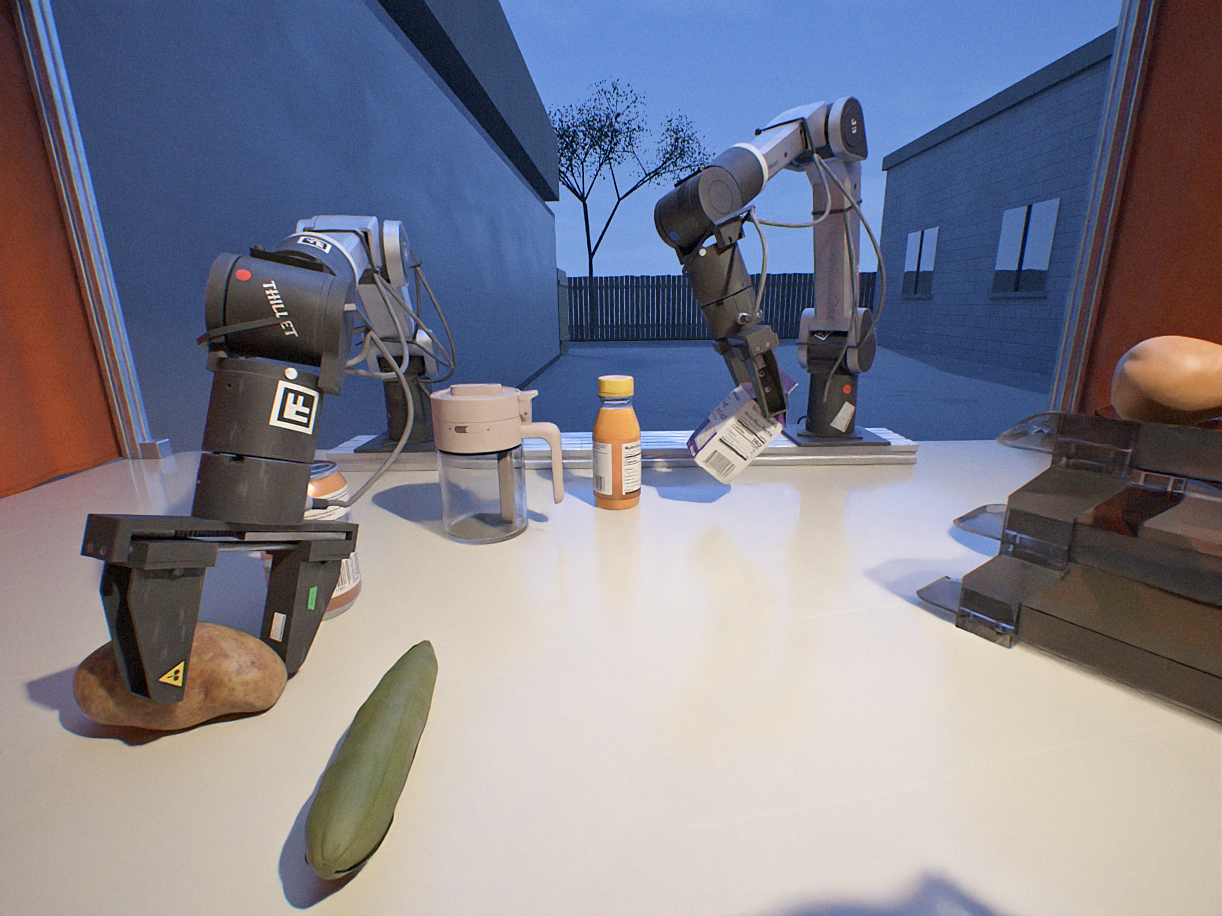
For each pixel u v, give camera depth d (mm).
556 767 301
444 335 4572
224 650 329
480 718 338
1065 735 318
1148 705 340
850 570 515
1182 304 746
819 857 251
